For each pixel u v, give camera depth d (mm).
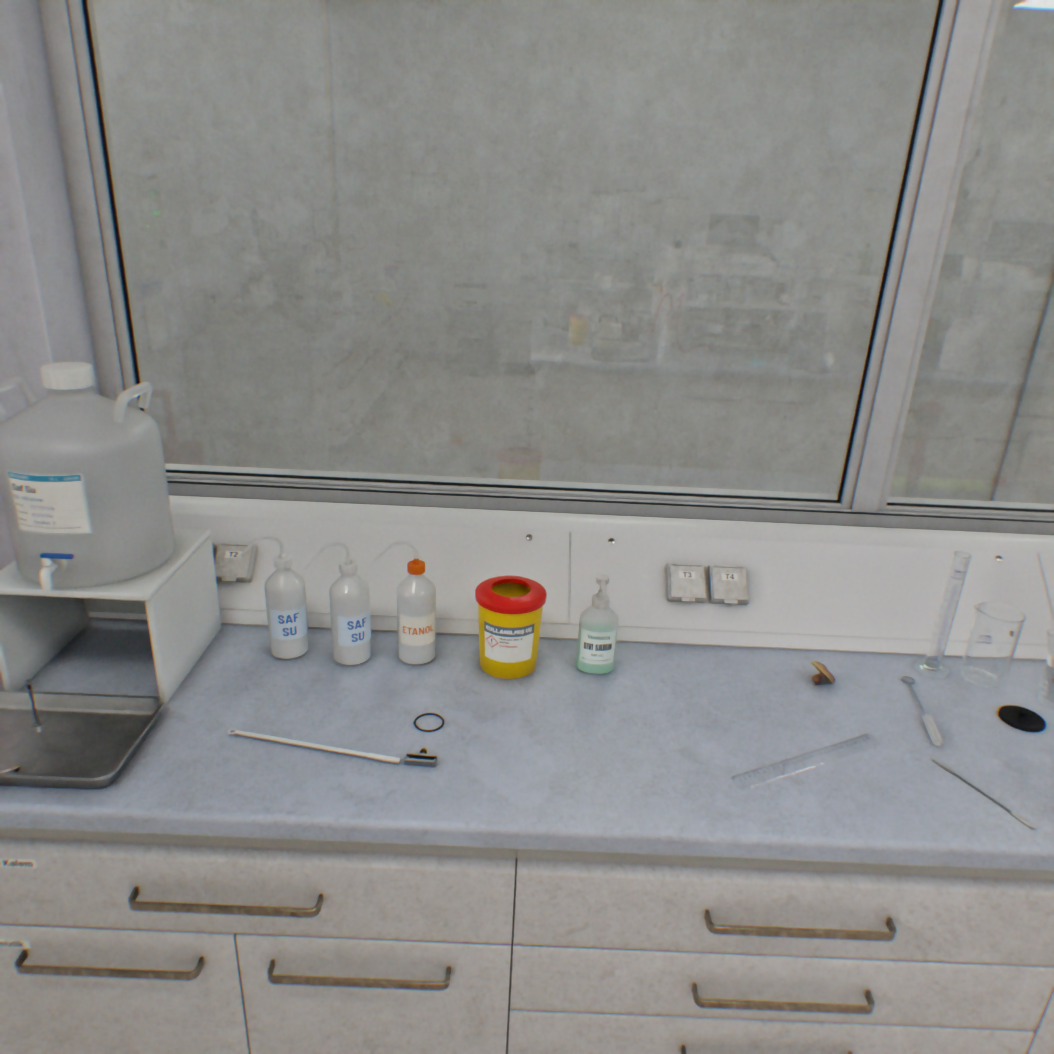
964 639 1714
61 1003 1388
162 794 1221
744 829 1209
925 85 1582
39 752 1294
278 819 1189
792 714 1485
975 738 1443
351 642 1544
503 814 1215
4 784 1221
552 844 1198
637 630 1704
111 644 1599
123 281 1737
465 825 1193
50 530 1293
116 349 1772
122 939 1328
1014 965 1338
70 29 1544
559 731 1407
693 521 1839
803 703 1519
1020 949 1319
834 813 1249
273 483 1891
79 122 1601
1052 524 1903
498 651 1523
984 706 1537
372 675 1540
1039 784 1334
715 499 1903
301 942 1327
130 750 1265
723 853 1202
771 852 1200
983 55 1551
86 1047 1430
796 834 1204
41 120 1549
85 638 1615
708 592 1742
